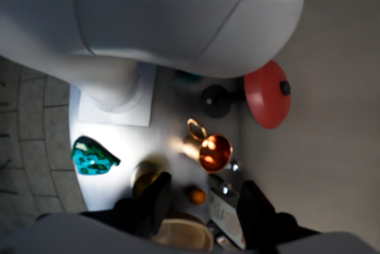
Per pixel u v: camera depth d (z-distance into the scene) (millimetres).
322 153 194
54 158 747
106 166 247
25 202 484
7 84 405
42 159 673
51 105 728
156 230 58
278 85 184
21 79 500
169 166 330
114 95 153
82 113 225
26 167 556
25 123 570
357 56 99
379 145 79
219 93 370
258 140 366
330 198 158
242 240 227
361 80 104
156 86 309
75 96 223
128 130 285
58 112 769
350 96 132
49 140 725
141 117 285
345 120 147
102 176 256
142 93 275
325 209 161
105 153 245
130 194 286
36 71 592
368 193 83
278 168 300
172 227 321
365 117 106
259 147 363
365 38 73
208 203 382
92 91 109
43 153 684
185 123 346
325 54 163
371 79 85
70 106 219
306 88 223
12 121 474
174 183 337
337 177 154
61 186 760
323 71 178
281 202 278
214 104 363
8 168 421
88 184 238
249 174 398
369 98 95
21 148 536
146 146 304
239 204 85
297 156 252
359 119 118
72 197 807
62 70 54
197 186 368
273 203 302
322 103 193
